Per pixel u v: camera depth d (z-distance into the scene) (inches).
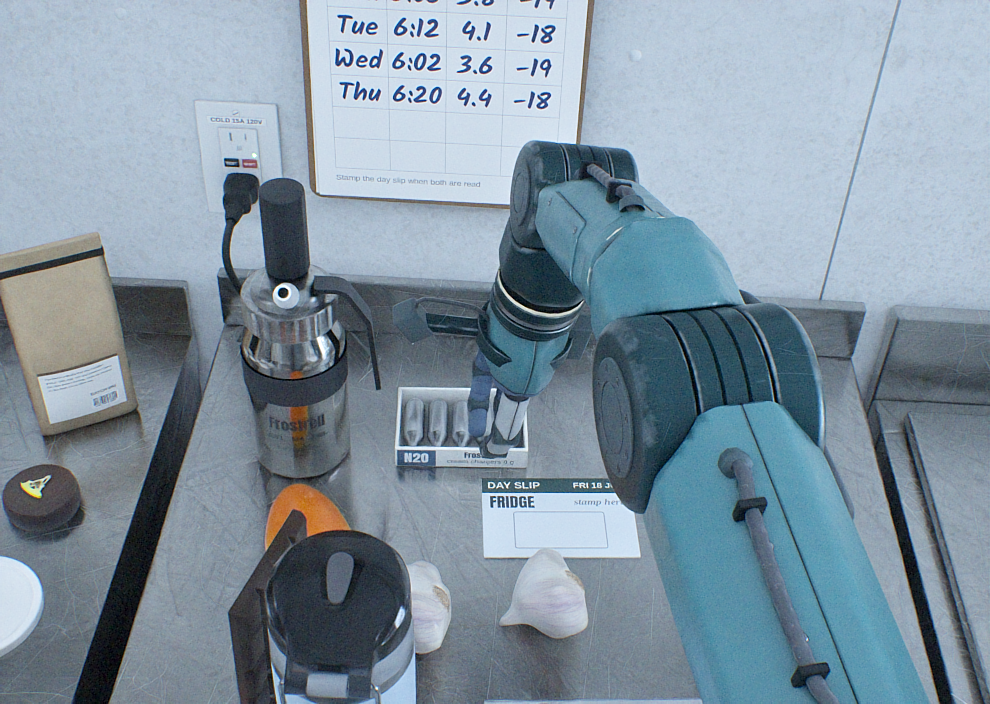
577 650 37.73
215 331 49.33
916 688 18.99
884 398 48.79
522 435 44.06
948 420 47.03
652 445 21.27
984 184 43.70
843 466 43.80
